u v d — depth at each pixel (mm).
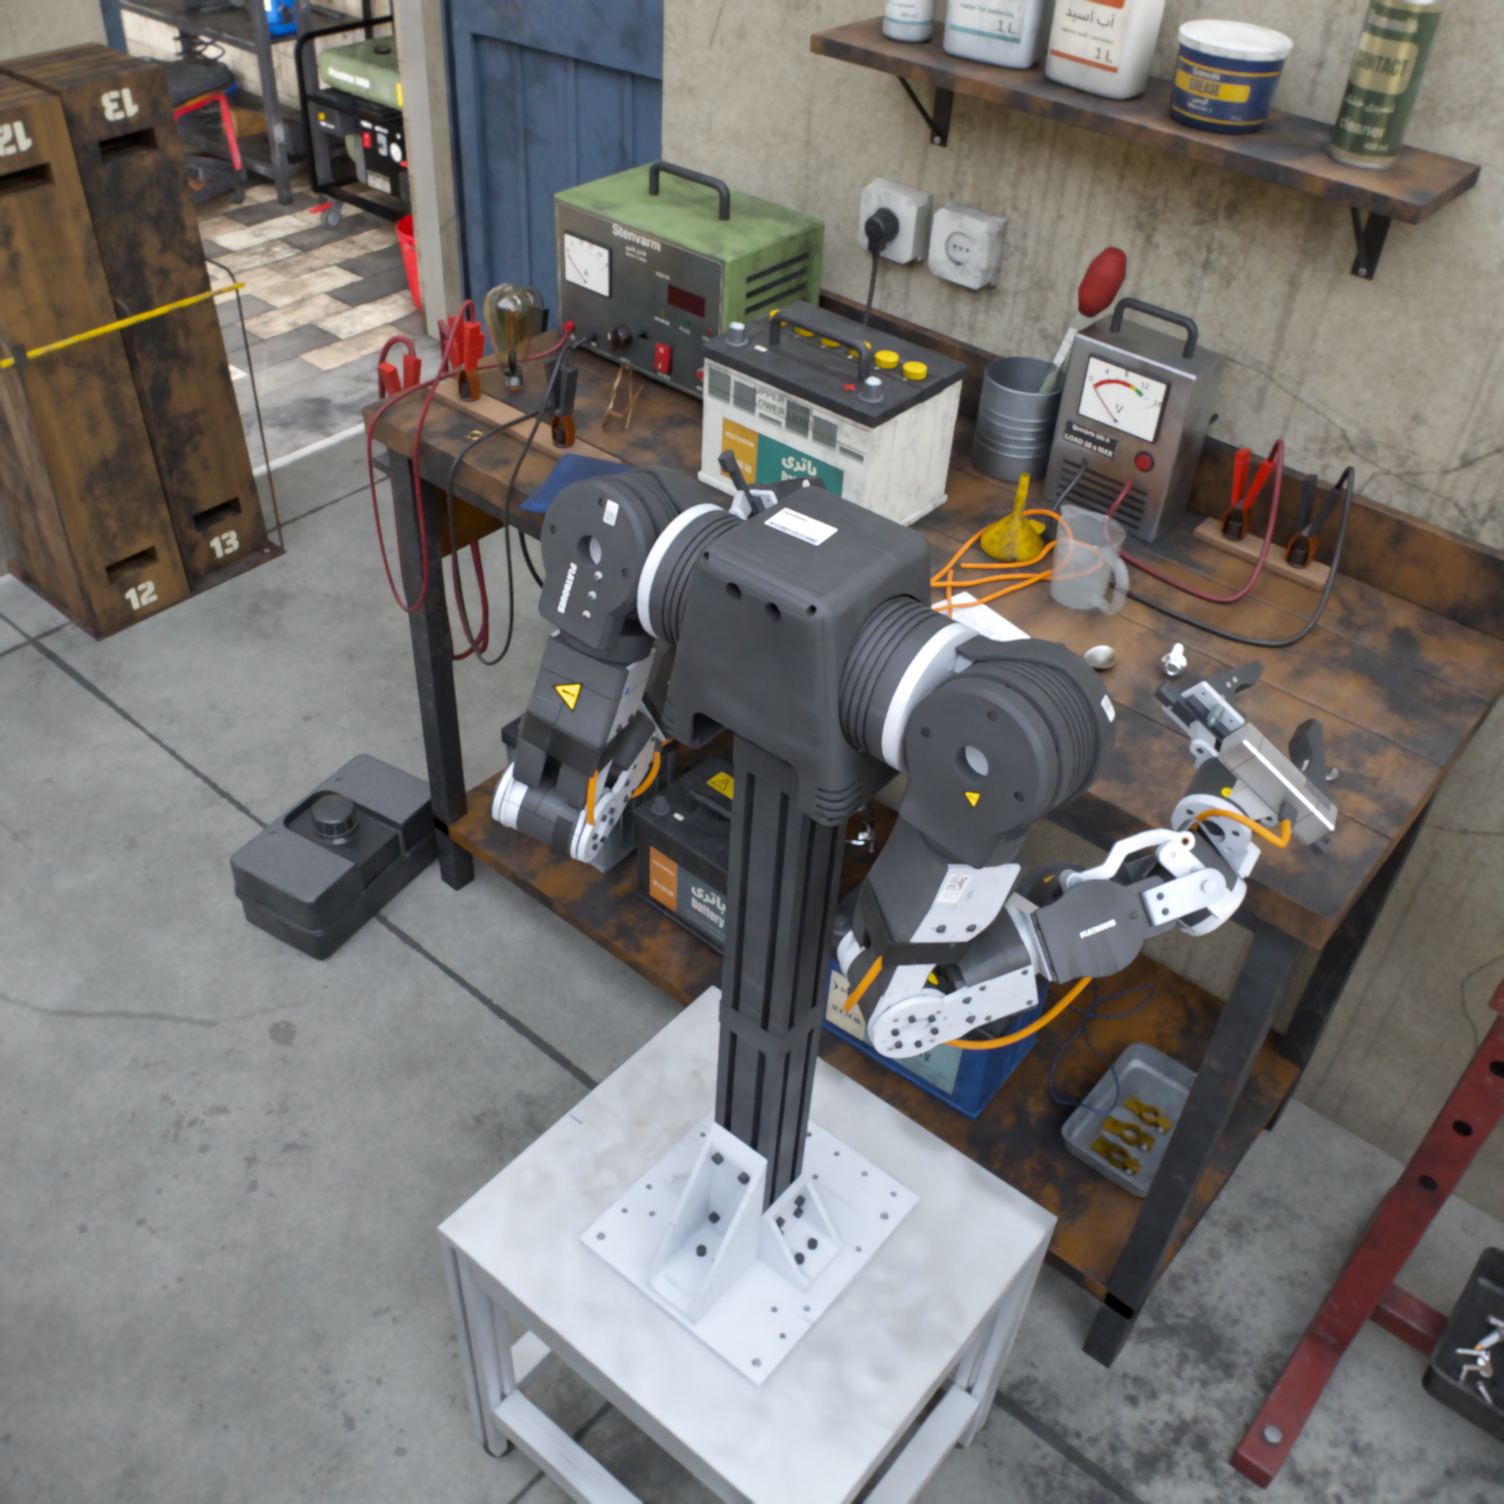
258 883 2161
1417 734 1405
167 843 2393
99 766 2529
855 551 878
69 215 2428
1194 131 1385
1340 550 1510
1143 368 1548
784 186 1926
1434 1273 1894
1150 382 1545
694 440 1783
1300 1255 1908
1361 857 1266
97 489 2675
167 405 2762
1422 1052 1911
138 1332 1746
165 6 4594
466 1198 1916
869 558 873
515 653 2840
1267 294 1566
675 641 951
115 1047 2071
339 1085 2043
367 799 2295
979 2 1492
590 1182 1409
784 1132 1245
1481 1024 1829
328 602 2941
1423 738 1401
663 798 2031
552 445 1732
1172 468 1586
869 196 1802
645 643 1016
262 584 2979
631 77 2990
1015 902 998
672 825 2016
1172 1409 1738
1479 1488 1675
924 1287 1340
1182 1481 1671
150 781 2506
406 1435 1670
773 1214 1303
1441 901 1783
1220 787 1014
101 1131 1962
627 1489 1506
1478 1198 1964
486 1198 1390
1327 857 1264
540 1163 1423
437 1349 1753
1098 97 1456
